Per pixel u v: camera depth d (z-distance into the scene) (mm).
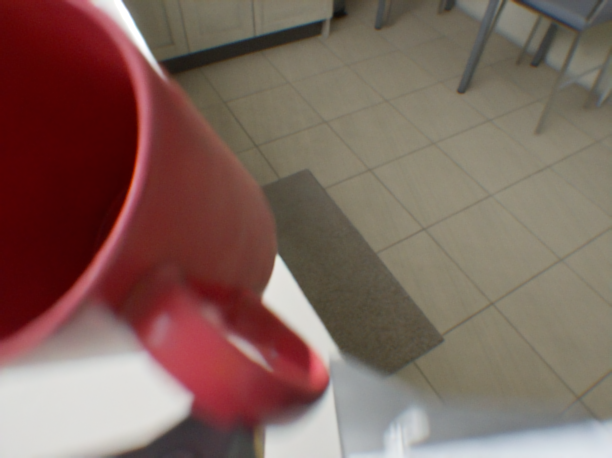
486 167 1633
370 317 1216
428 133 1749
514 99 1923
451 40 2241
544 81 2028
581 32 1444
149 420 211
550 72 2081
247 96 1863
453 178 1589
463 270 1336
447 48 2183
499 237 1422
